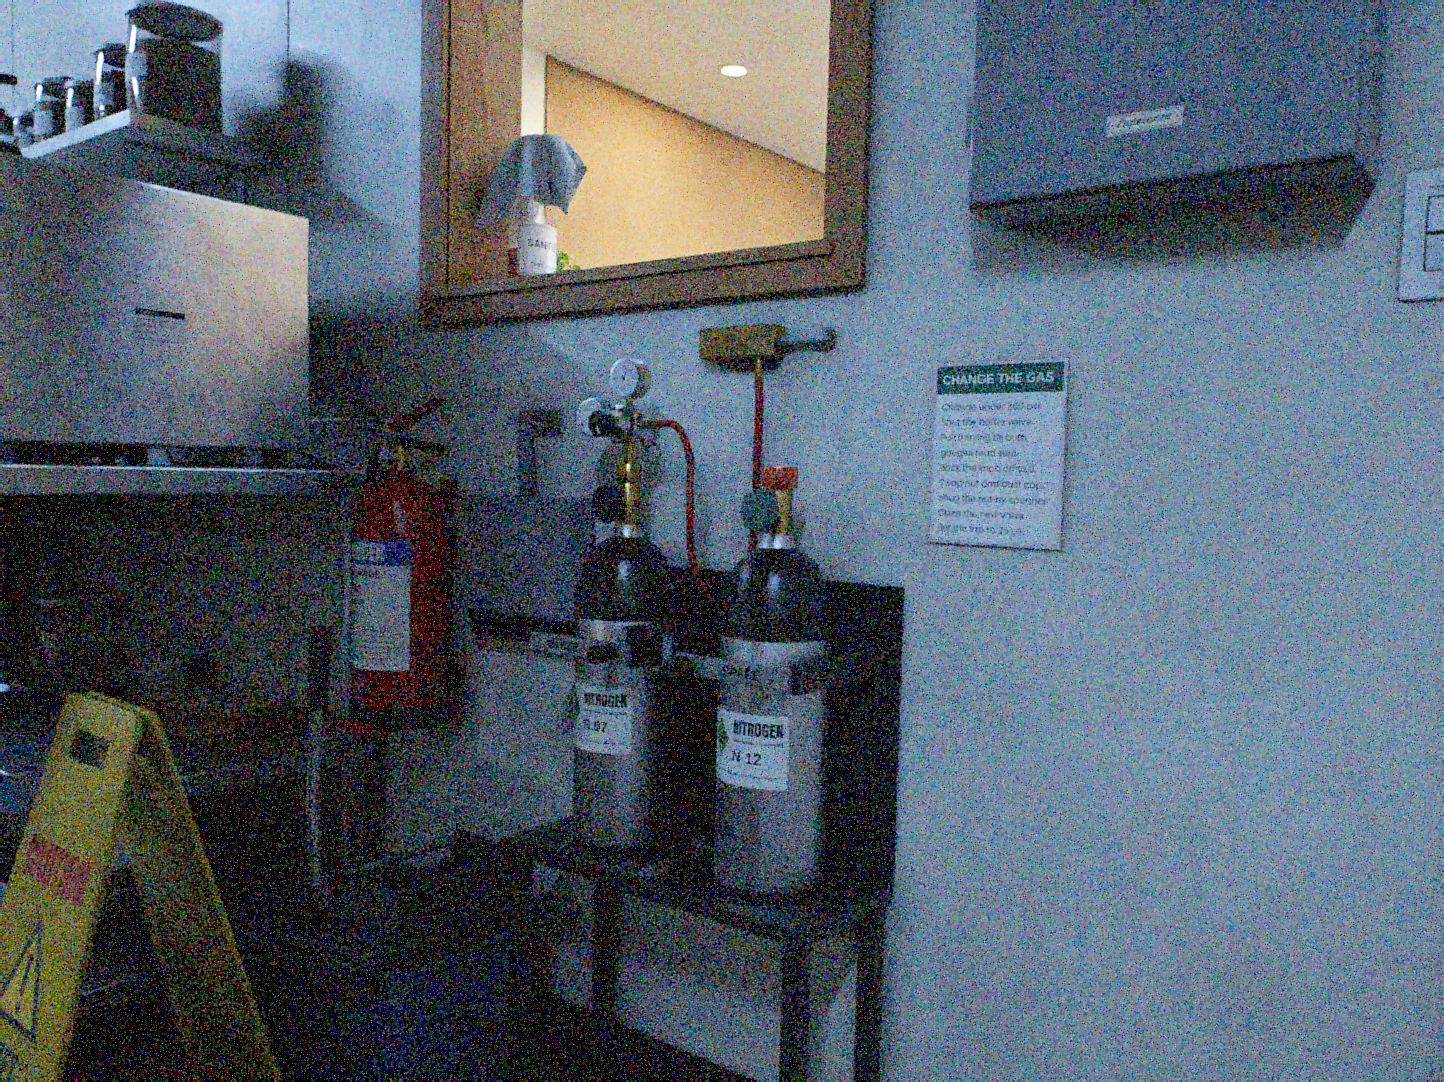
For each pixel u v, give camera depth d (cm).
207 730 187.3
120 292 156.4
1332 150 96.0
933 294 130.7
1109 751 120.1
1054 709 123.7
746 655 128.9
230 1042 149.5
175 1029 180.1
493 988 159.6
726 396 149.4
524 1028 150.6
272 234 173.8
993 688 127.9
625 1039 164.2
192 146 202.6
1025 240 123.8
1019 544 125.0
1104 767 120.5
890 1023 137.6
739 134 719.6
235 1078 152.7
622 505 143.3
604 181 628.9
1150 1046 118.6
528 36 564.7
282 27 208.3
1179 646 115.4
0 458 200.8
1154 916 117.9
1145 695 117.6
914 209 131.8
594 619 143.3
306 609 210.7
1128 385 117.6
